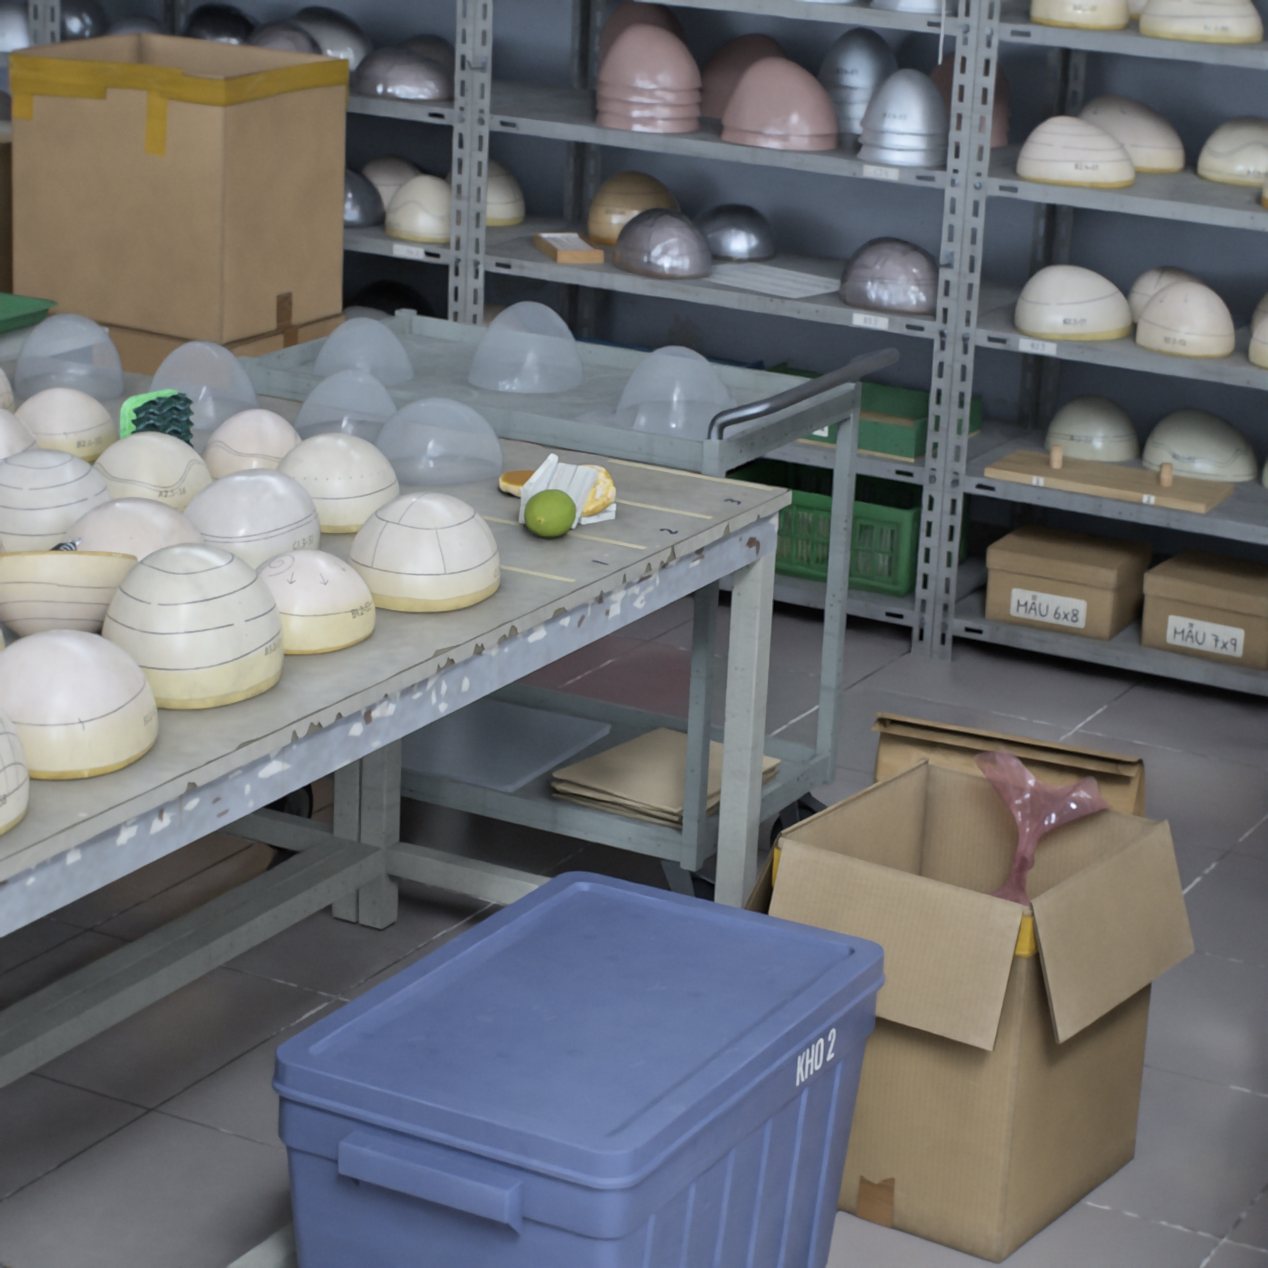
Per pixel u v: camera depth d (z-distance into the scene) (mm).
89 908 4767
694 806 4558
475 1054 3426
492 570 3761
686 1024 3523
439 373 4871
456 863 4648
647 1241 3304
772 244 6428
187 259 6135
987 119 5785
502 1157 3251
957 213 5856
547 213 6904
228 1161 4018
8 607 3482
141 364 6247
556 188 6879
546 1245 3272
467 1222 3314
